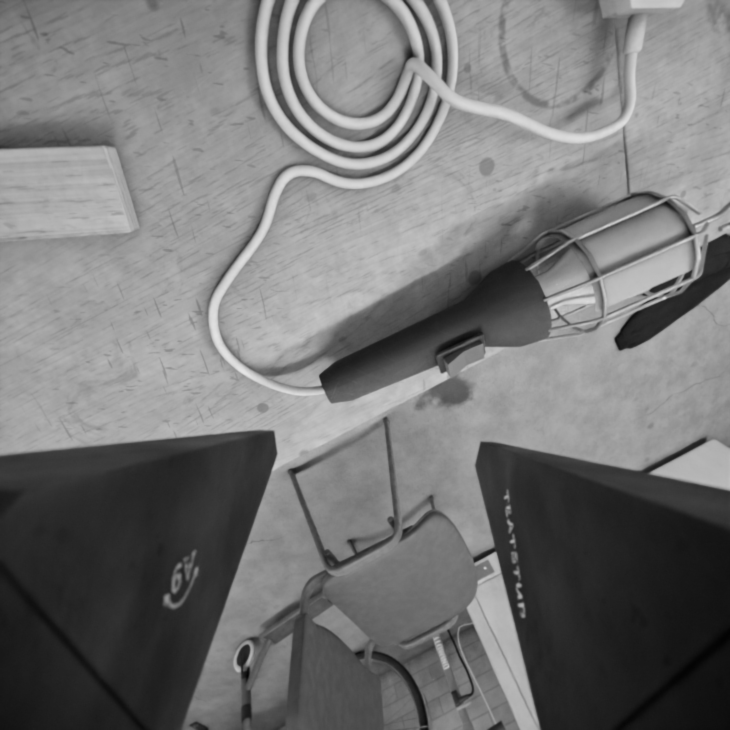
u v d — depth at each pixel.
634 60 0.248
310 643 0.976
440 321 0.271
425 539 1.098
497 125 0.261
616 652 0.052
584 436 1.786
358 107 0.238
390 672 2.289
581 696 0.059
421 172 0.263
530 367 1.530
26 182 0.202
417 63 0.222
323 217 0.261
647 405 1.794
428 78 0.222
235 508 0.093
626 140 0.287
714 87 0.285
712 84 0.283
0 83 0.197
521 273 0.260
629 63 0.249
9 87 0.199
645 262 0.247
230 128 0.228
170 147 0.225
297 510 1.575
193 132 0.225
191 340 0.277
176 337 0.273
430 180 0.267
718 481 1.794
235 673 1.959
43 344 0.255
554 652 0.069
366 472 1.571
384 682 2.261
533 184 0.285
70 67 0.201
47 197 0.207
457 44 0.236
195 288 0.262
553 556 0.071
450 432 1.582
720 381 1.840
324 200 0.257
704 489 0.057
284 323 0.287
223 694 2.015
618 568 0.052
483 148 0.266
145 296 0.257
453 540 1.186
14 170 0.199
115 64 0.204
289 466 1.468
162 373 0.282
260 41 0.209
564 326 0.263
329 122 0.238
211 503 0.079
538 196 0.290
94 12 0.194
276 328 0.288
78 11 0.193
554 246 0.308
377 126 0.245
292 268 0.271
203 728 2.102
